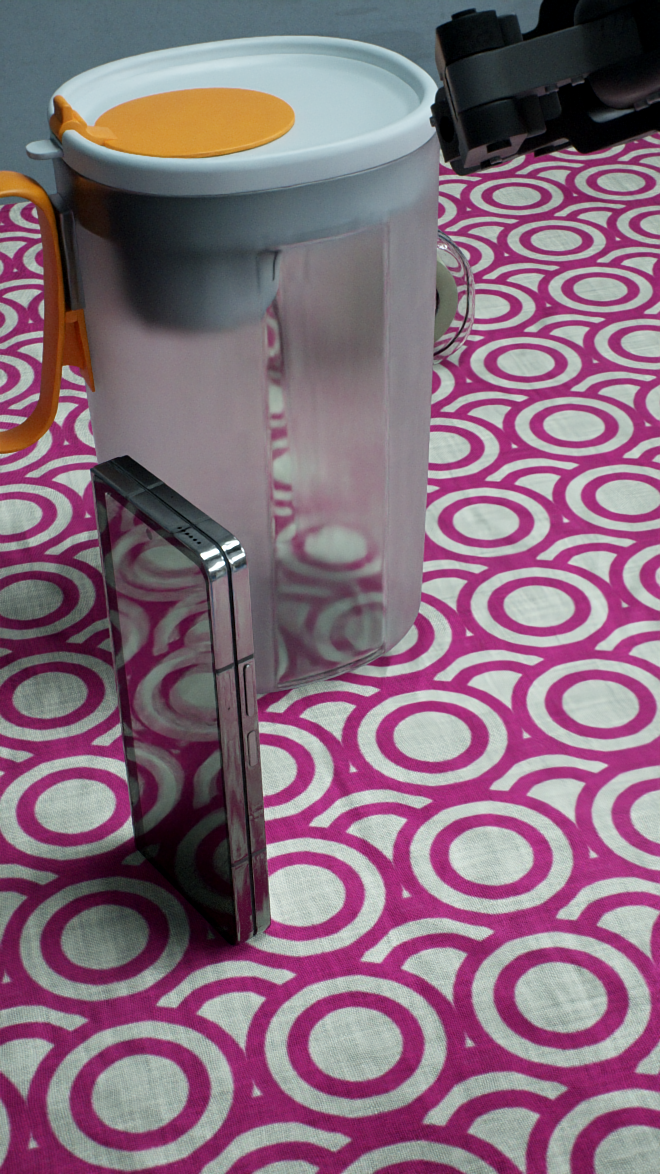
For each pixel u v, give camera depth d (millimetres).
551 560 781
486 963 591
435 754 677
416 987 583
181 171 571
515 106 352
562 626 741
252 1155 532
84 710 704
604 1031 567
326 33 1740
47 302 636
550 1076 553
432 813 651
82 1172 528
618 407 888
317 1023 572
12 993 586
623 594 759
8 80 1684
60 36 1675
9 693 714
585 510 812
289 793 662
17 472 852
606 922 605
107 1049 566
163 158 573
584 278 1007
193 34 1707
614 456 850
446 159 445
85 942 603
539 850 634
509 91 351
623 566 775
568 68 350
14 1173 529
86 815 655
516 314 973
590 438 864
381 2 1738
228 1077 555
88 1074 558
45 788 667
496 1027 569
